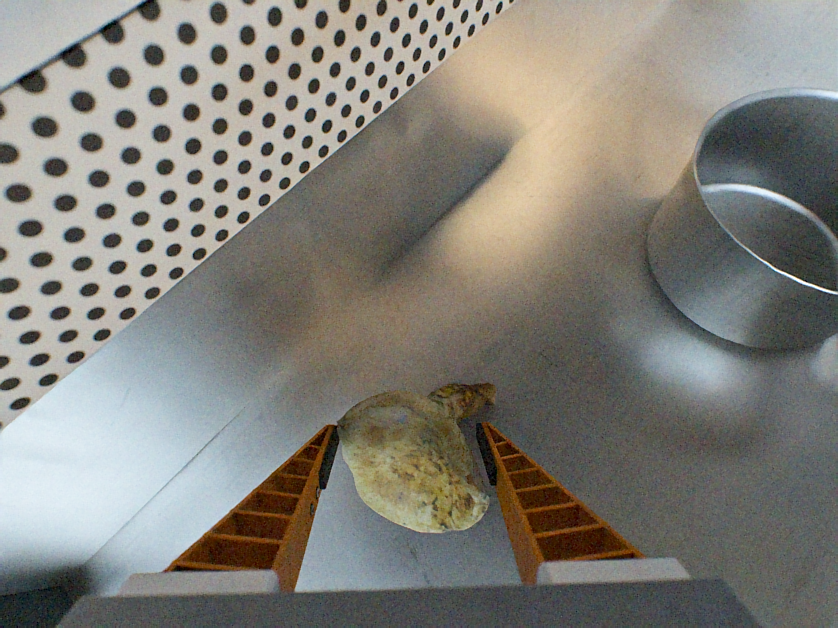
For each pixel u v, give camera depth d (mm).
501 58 191
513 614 70
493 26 172
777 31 283
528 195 242
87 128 86
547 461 185
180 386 159
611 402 193
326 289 195
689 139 251
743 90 264
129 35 82
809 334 175
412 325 214
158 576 91
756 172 220
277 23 103
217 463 193
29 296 97
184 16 87
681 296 196
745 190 229
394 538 176
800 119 191
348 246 188
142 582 90
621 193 238
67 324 108
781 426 184
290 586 107
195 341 151
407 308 218
